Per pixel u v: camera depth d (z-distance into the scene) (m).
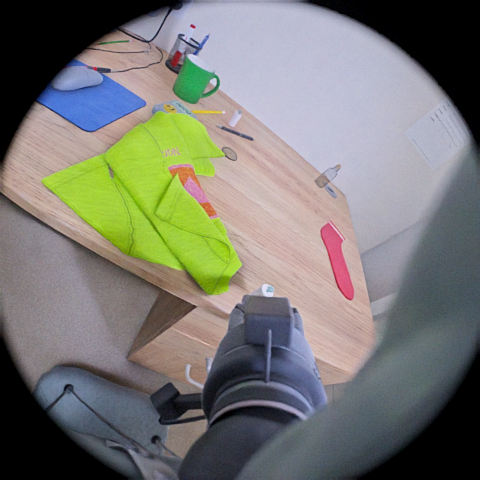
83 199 0.259
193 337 0.455
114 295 0.901
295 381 0.129
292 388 0.124
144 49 0.589
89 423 0.515
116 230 0.266
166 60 0.603
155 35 0.606
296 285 0.424
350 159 0.829
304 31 0.574
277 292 0.383
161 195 0.325
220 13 0.571
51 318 0.724
